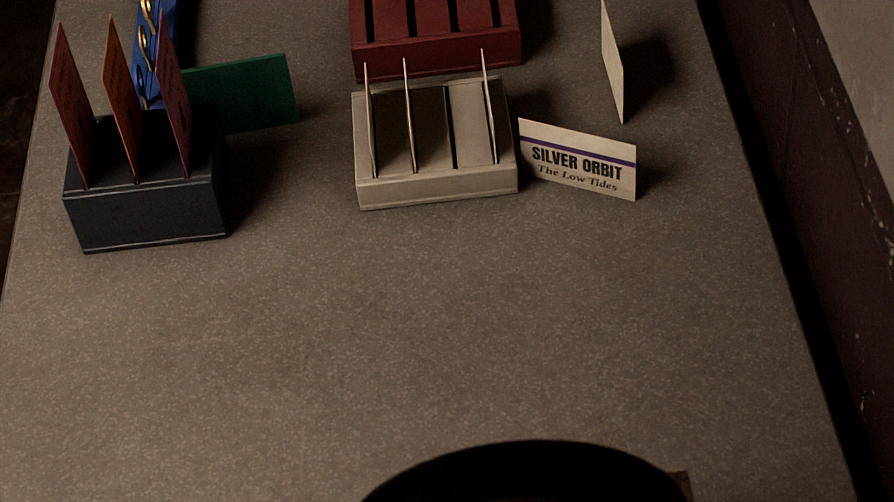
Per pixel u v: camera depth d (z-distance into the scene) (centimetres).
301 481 84.0
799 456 82.0
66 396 90.0
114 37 92.8
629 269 92.9
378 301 93.0
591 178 97.2
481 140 98.8
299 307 93.3
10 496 85.1
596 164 96.0
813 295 93.6
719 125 101.5
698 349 87.9
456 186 97.6
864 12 75.5
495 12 111.7
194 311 93.9
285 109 104.6
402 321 91.7
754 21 101.6
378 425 86.2
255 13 115.4
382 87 107.7
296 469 84.6
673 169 98.9
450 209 98.2
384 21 107.3
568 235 95.5
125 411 88.7
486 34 105.4
